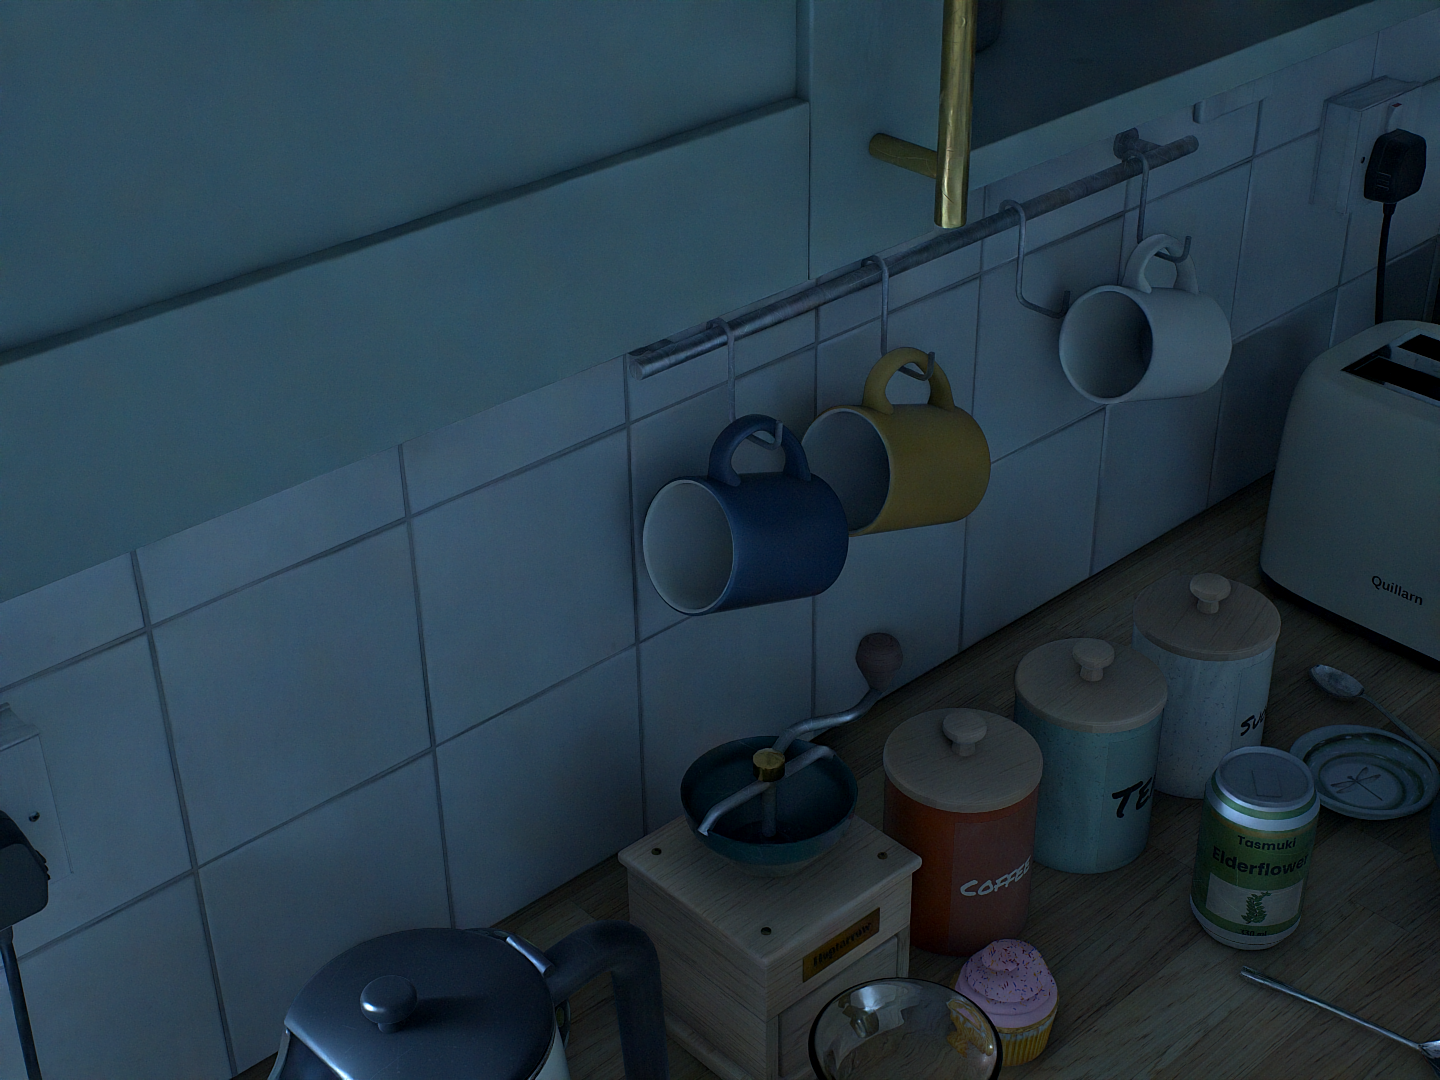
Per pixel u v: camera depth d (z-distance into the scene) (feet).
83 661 3.157
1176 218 4.807
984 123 2.787
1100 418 4.914
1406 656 4.815
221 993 3.639
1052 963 3.972
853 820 3.783
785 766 3.633
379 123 1.984
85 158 1.787
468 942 2.996
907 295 4.217
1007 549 4.852
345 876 3.732
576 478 3.750
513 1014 2.863
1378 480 4.699
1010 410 4.637
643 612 4.024
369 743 3.645
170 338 1.885
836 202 2.449
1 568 1.856
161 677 3.275
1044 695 4.065
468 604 3.682
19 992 3.107
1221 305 5.101
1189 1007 3.865
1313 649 4.892
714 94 2.278
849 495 4.107
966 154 2.355
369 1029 2.837
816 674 4.511
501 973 2.934
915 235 2.577
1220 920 3.959
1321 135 5.090
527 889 4.105
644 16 2.164
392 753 3.694
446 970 2.933
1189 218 4.846
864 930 3.662
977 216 4.278
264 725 3.459
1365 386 4.721
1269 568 5.068
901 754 3.904
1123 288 4.373
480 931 3.618
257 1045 3.743
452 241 2.069
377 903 3.818
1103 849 4.160
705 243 2.322
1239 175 4.925
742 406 3.994
